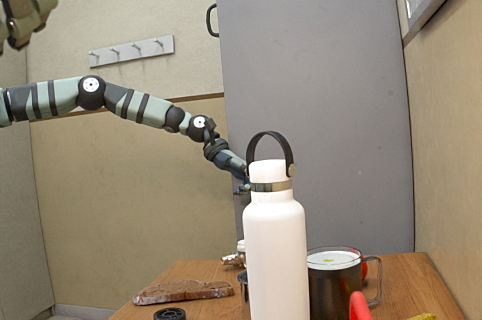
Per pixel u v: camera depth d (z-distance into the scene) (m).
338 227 0.998
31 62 2.243
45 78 2.225
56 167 2.250
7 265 1.982
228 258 0.844
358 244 0.989
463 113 0.517
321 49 0.973
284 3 0.983
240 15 1.012
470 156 0.500
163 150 2.081
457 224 0.575
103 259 2.224
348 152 0.978
